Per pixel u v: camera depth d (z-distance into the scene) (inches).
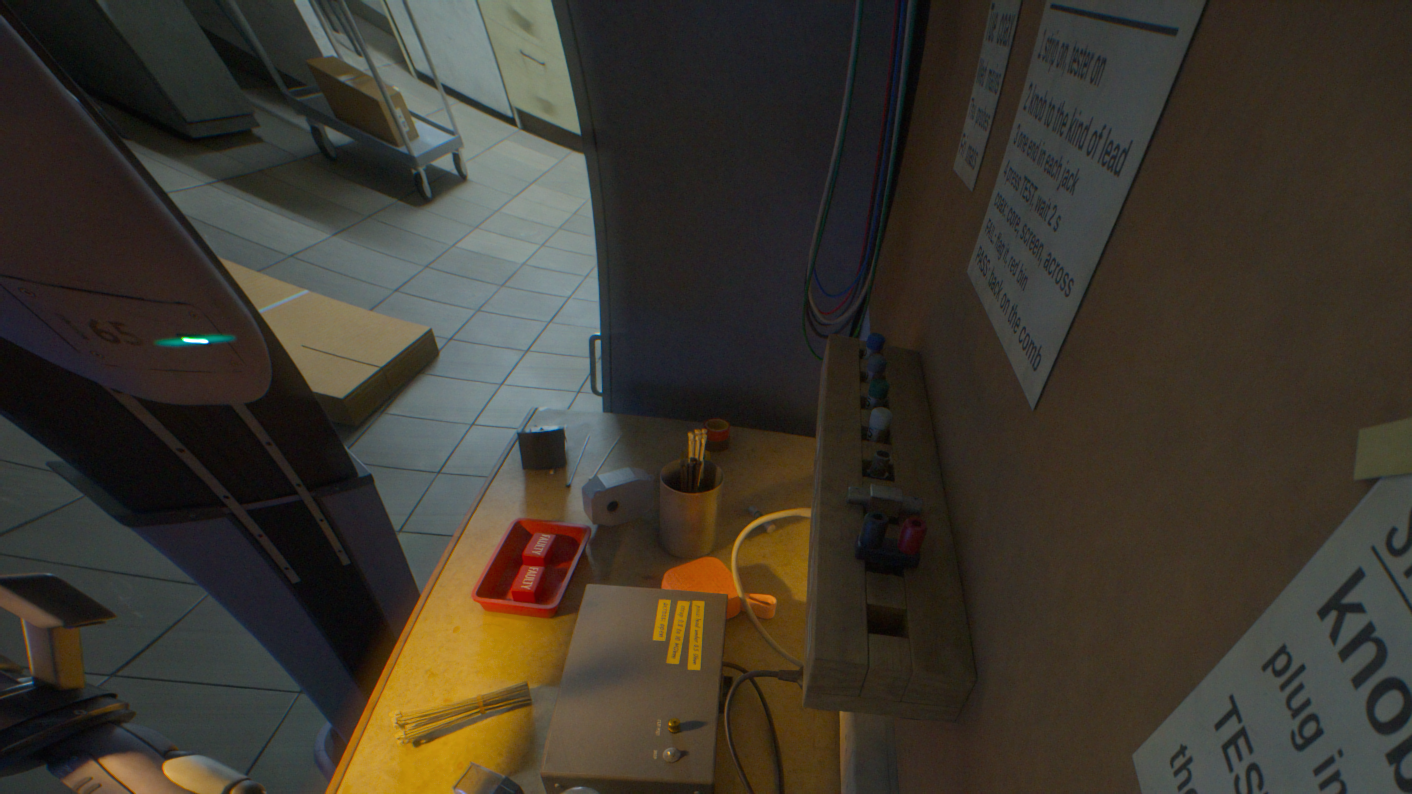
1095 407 8.25
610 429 37.56
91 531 59.93
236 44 122.05
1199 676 6.05
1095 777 7.79
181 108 101.29
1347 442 4.29
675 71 28.63
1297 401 4.77
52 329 20.37
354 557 35.97
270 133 114.53
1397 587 3.86
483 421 86.34
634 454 36.74
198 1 119.37
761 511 36.70
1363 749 4.11
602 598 24.76
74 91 22.61
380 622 40.40
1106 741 7.61
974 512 12.85
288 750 53.26
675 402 44.26
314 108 111.68
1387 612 3.94
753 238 35.23
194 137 102.89
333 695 40.66
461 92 155.48
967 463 13.55
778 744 28.29
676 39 27.89
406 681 24.70
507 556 29.48
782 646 31.64
